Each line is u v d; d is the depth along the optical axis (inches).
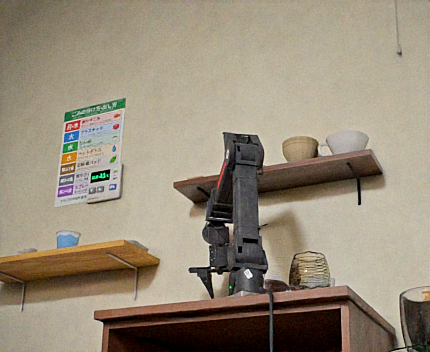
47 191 93.42
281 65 85.73
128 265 82.41
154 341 68.55
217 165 84.54
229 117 86.11
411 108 77.53
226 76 88.28
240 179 64.99
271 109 84.23
